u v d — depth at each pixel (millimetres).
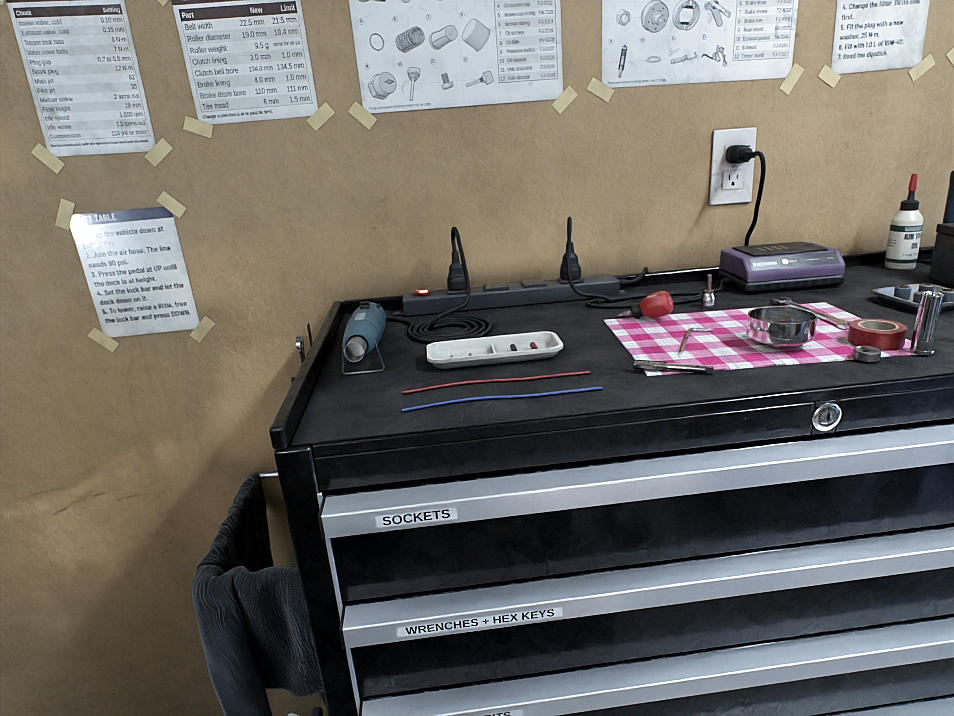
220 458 1061
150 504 1076
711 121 961
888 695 734
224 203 926
